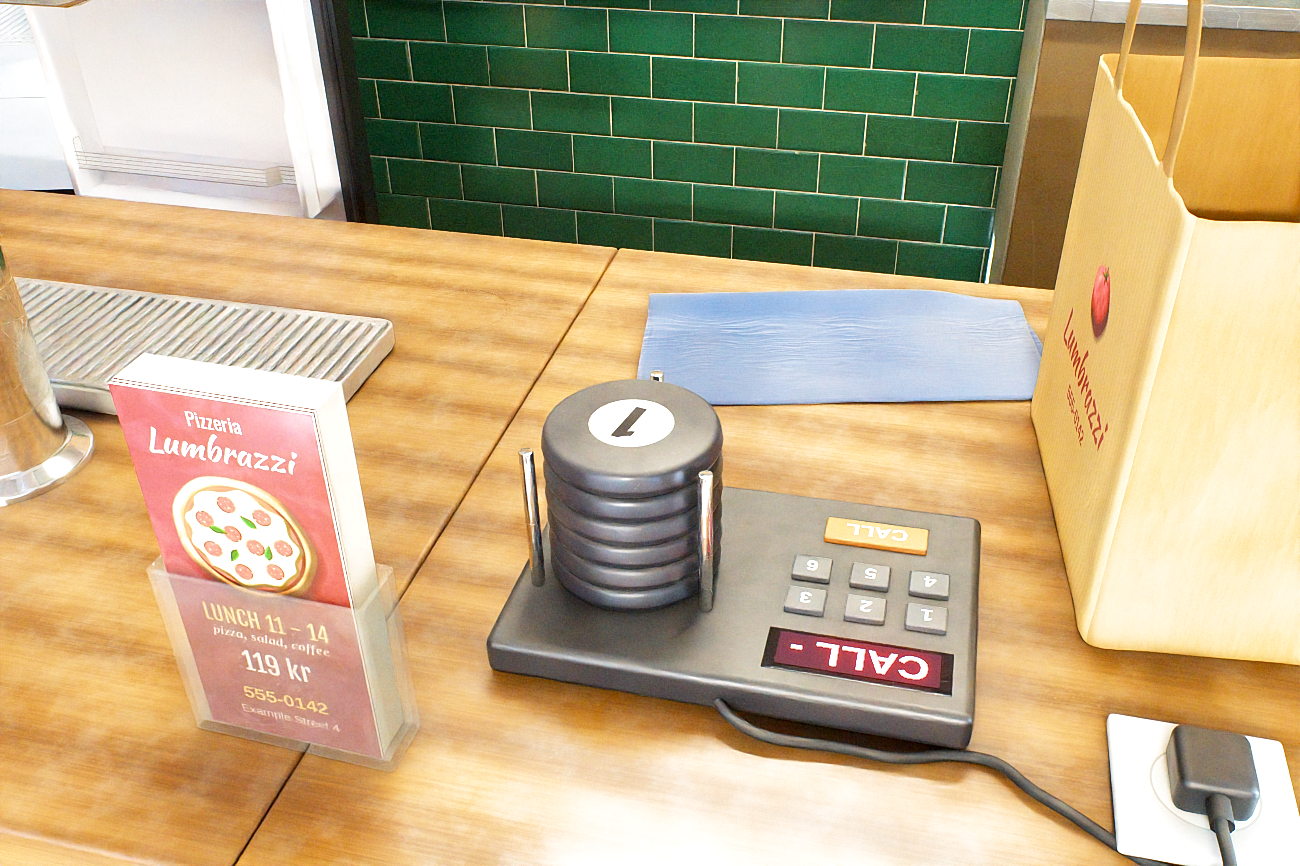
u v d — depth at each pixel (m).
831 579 0.683
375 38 2.884
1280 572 0.630
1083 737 0.622
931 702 0.603
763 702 0.621
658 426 0.644
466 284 1.060
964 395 0.891
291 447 0.508
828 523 0.719
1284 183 0.762
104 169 2.127
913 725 0.604
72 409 0.898
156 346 0.927
